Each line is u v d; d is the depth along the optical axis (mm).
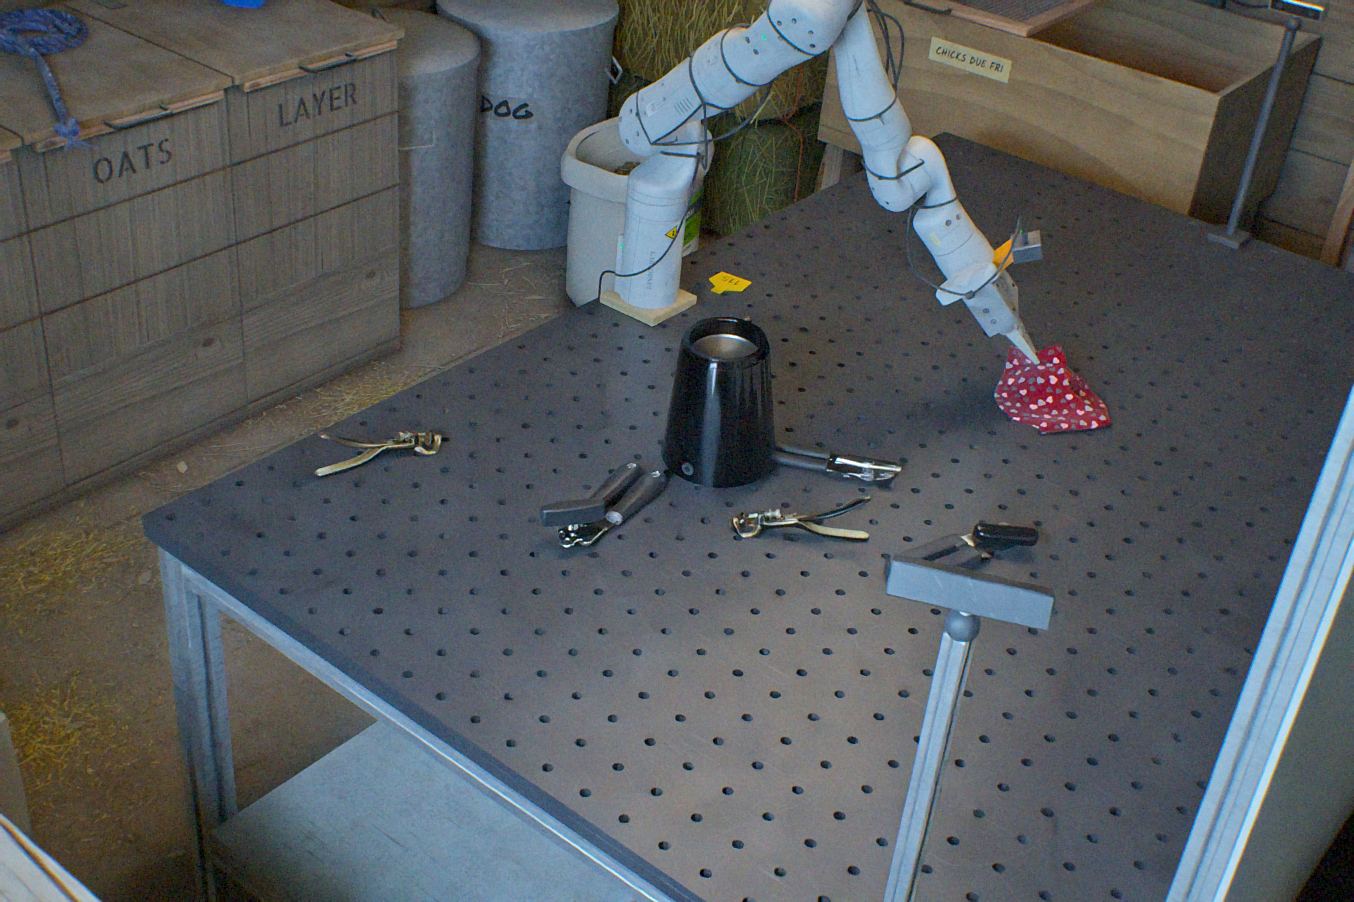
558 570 1938
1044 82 3475
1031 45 3460
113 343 3139
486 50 4016
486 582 1908
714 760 1687
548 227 4292
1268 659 1041
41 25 3194
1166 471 2234
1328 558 988
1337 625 1029
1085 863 1607
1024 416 2321
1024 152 3569
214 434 3454
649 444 2188
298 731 2727
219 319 3332
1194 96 3280
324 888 2148
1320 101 3736
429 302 4024
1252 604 1991
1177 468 2243
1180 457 2268
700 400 2050
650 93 2275
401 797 2296
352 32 3340
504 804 1710
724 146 4290
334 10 3446
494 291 4105
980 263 2225
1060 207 2972
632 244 2437
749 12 4051
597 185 3785
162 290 3183
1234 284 2755
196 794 2210
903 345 2479
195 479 3315
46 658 2829
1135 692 1833
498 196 4230
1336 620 1016
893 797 1663
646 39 4306
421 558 1937
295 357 3556
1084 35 3985
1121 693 1830
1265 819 1142
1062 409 2331
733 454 2082
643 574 1945
